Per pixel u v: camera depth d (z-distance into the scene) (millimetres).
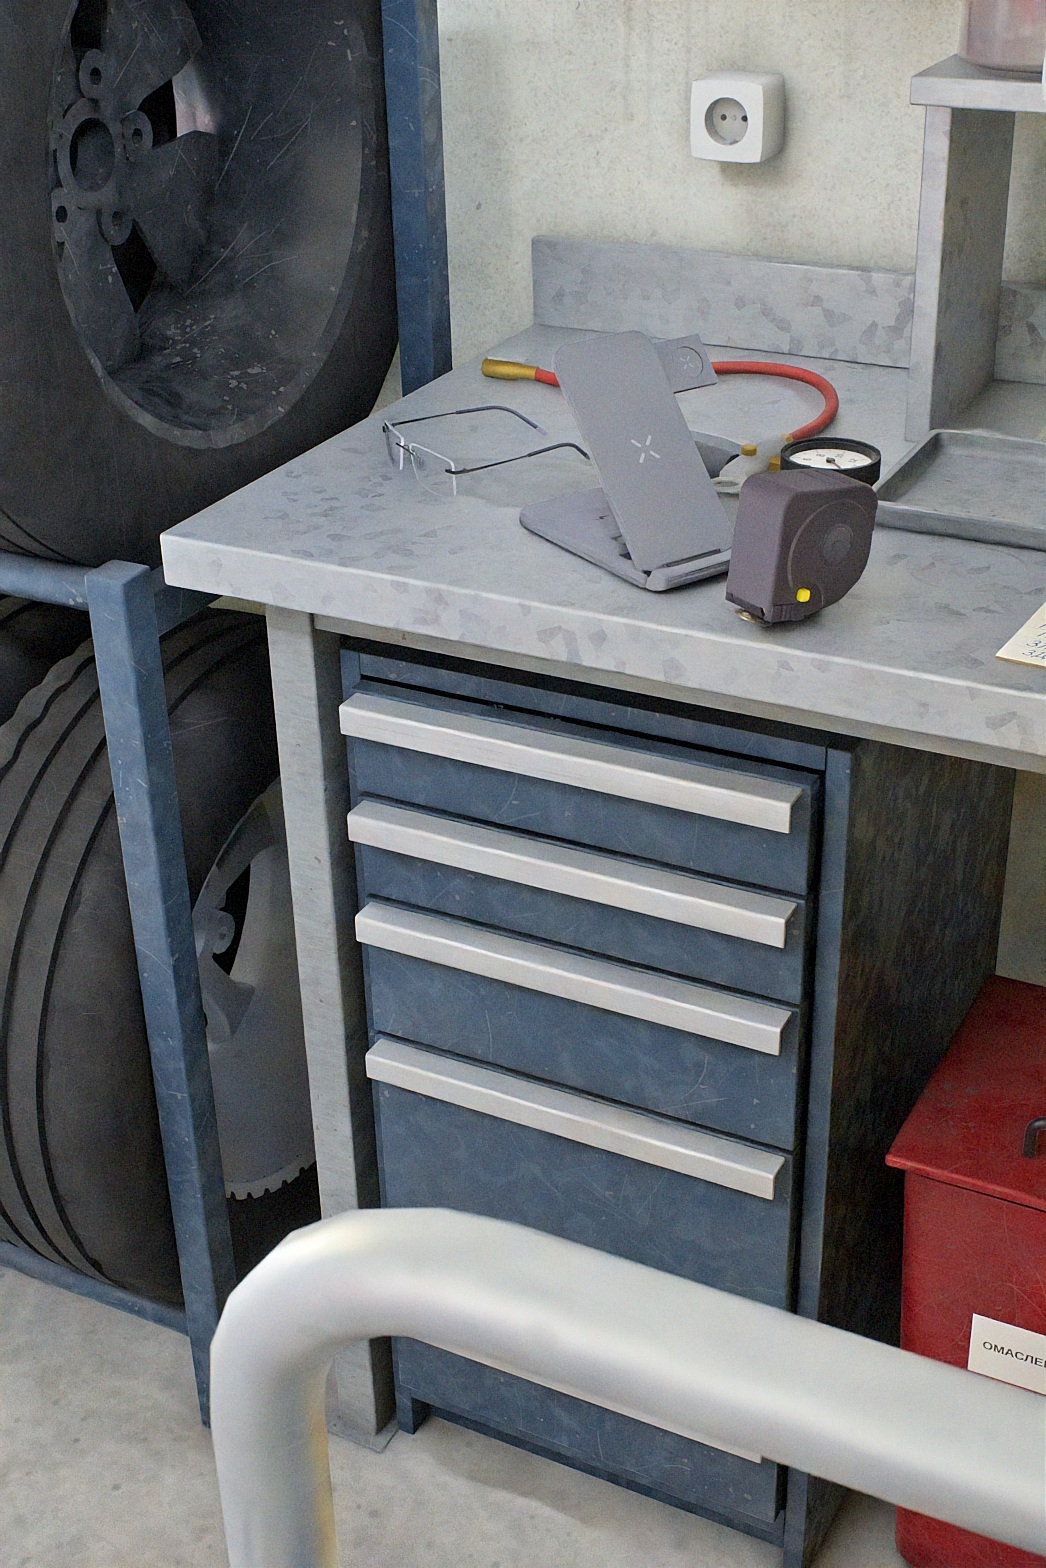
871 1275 1723
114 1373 1968
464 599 1351
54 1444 1889
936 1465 294
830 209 1748
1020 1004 1690
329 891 1600
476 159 1885
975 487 1484
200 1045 1702
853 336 1759
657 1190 1575
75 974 1651
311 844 1586
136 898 1622
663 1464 1712
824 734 1369
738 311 1799
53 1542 1788
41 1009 1660
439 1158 1675
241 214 1779
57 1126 1682
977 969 1857
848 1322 1682
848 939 1434
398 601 1378
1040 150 1645
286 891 2143
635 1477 1767
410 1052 1628
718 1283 1589
